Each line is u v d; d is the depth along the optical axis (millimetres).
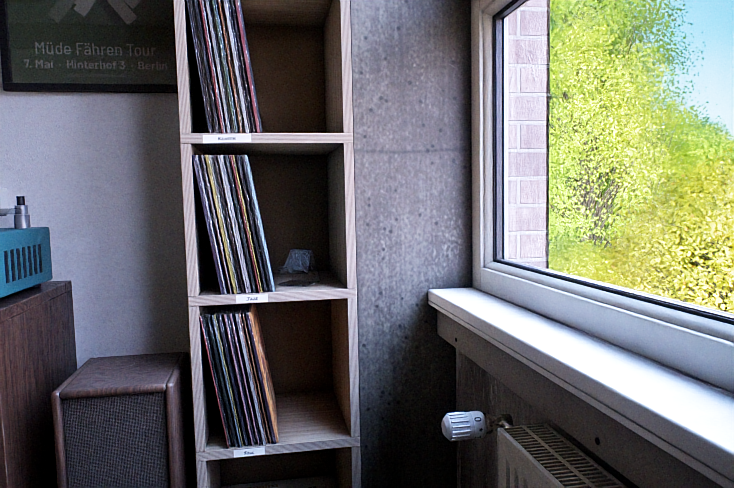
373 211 1544
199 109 1455
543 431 989
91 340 1587
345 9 1280
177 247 1607
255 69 1596
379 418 1594
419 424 1616
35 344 1303
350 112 1300
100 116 1545
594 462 866
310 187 1649
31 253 1360
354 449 1366
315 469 1719
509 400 1268
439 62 1543
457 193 1582
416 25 1524
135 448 1214
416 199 1563
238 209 1282
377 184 1540
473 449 1505
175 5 1217
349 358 1346
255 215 1285
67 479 1195
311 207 1654
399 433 1608
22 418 1220
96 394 1180
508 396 1272
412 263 1575
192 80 1323
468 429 1062
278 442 1345
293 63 1613
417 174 1557
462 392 1574
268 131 1616
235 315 1295
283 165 1631
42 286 1454
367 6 1498
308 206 1652
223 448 1319
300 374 1688
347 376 1384
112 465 1209
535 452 905
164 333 1620
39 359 1322
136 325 1605
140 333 1609
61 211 1547
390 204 1551
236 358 1311
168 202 1594
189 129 1243
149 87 1543
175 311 1620
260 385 1330
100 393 1181
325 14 1508
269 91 1608
